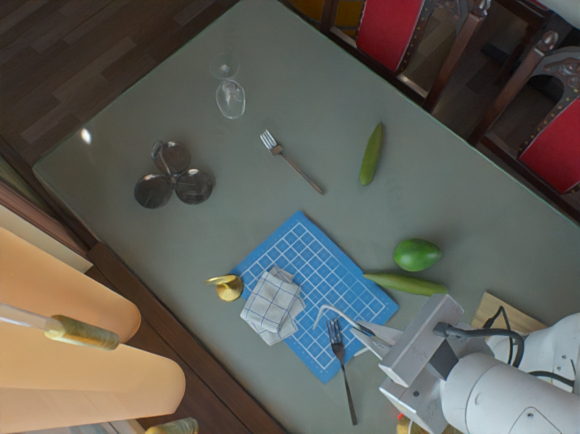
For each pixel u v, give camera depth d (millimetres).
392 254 1040
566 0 1450
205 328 981
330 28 1476
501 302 990
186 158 1100
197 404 904
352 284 1007
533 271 1030
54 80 2067
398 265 992
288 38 1240
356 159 1120
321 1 1906
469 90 2072
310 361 952
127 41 2144
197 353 936
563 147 1159
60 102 2029
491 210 1079
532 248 1048
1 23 2172
